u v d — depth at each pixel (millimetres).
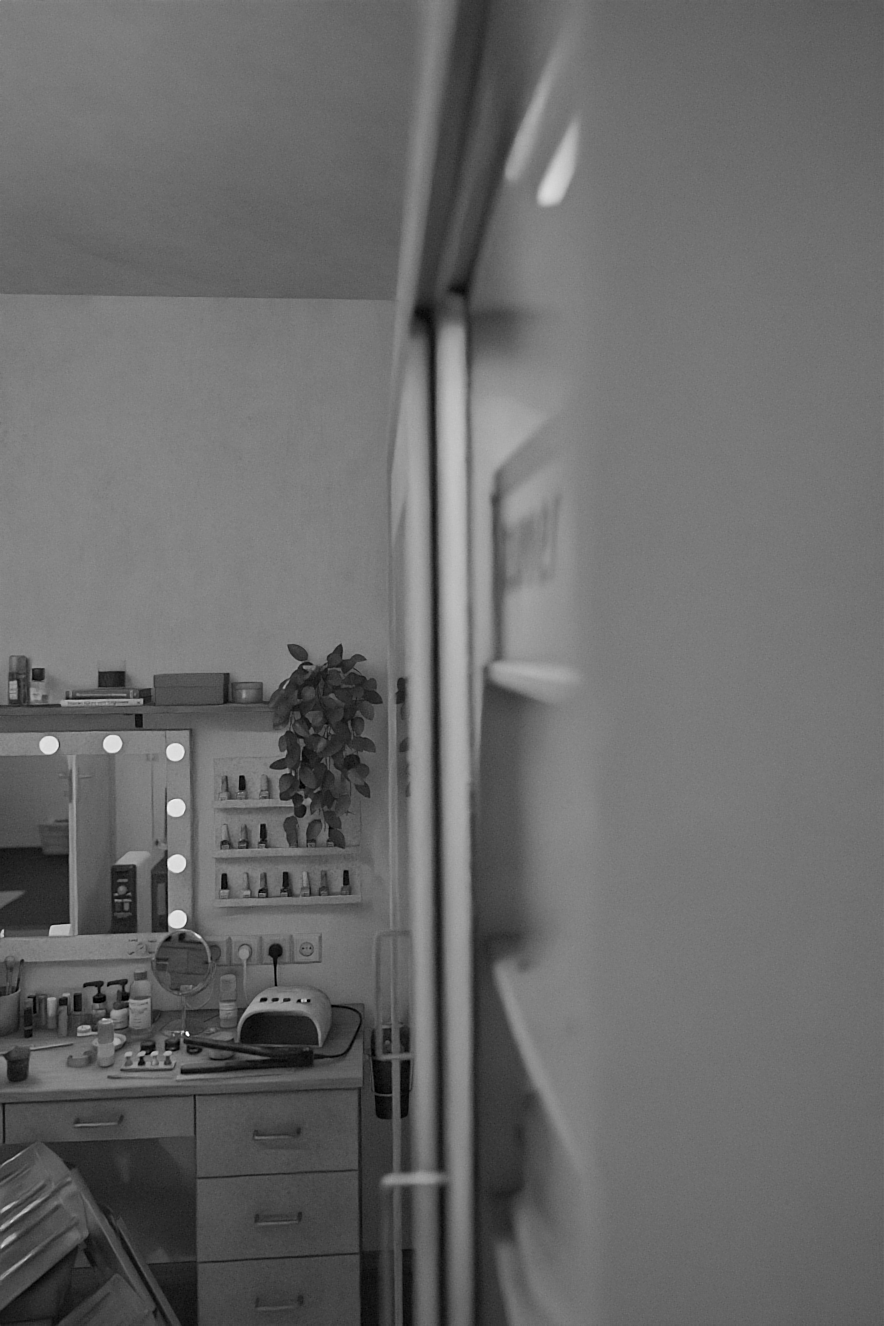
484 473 1095
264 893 2650
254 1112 2243
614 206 201
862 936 207
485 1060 1100
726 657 204
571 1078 203
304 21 1493
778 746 205
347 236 2283
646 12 202
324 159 1919
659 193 202
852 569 206
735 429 204
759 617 204
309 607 2698
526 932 1102
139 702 2527
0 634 2638
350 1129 2260
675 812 203
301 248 2349
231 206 2120
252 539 2686
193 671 2676
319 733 2703
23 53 1566
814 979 206
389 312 2709
